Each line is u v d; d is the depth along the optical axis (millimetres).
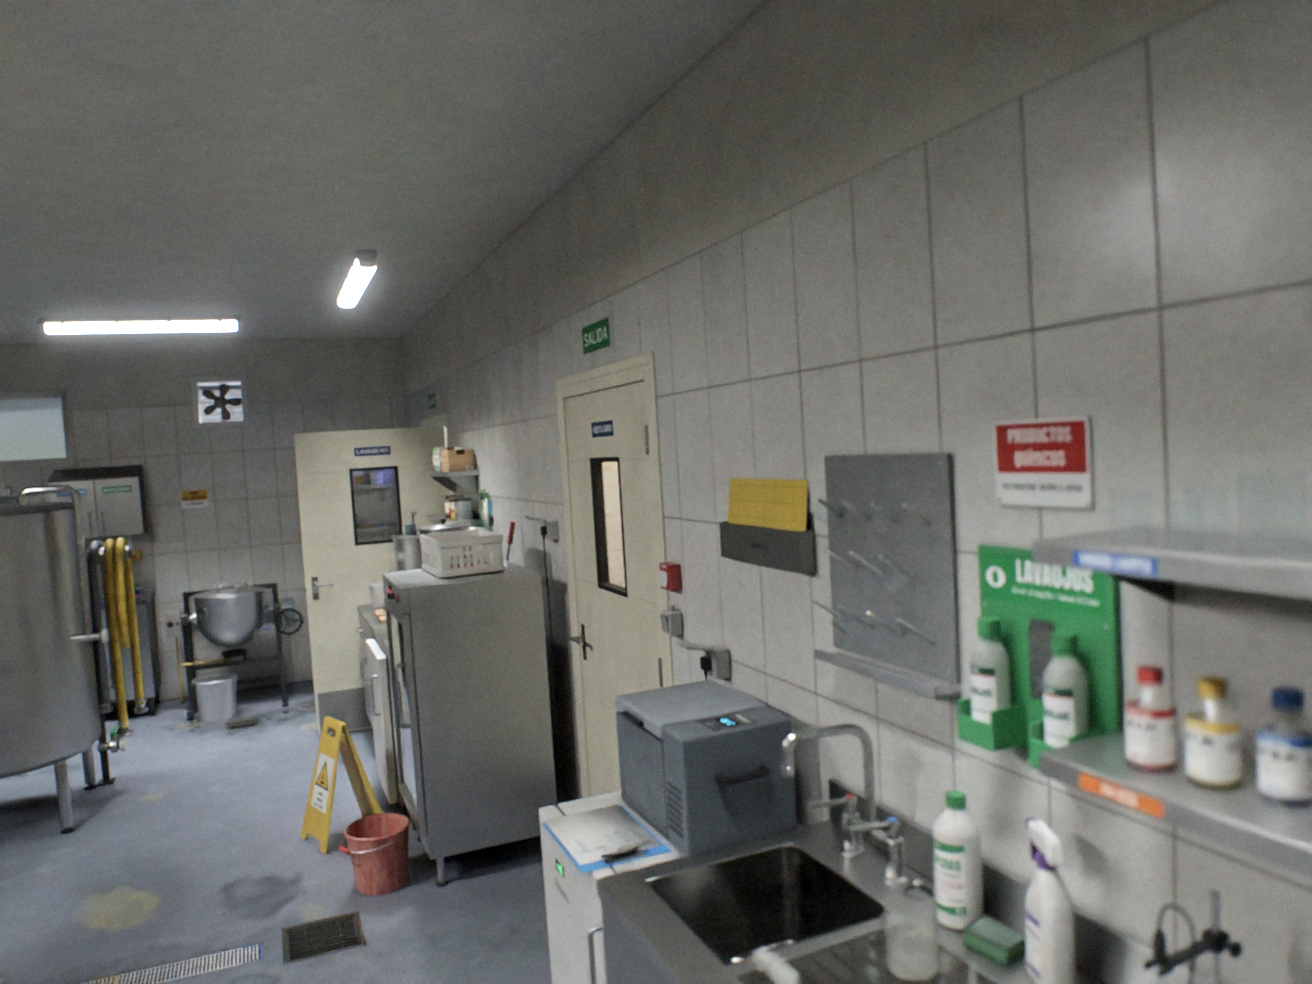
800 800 2371
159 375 7276
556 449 4085
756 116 2318
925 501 1817
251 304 5933
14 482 6895
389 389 7985
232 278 5083
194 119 2738
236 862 4230
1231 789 1138
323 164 3249
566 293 3799
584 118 2967
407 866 3948
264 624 7624
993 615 1665
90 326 5963
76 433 7055
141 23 2118
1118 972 1447
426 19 2214
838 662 2048
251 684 7593
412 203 3833
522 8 2191
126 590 5592
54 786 5397
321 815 4366
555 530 4137
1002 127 1574
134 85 2460
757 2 2232
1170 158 1288
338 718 6188
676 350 2861
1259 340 1192
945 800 1846
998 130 1583
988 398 1658
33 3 1981
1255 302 1193
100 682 5261
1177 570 1097
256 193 3536
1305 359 1139
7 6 1983
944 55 1688
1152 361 1344
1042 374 1538
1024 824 1648
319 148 3080
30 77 2352
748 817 2194
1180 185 1278
